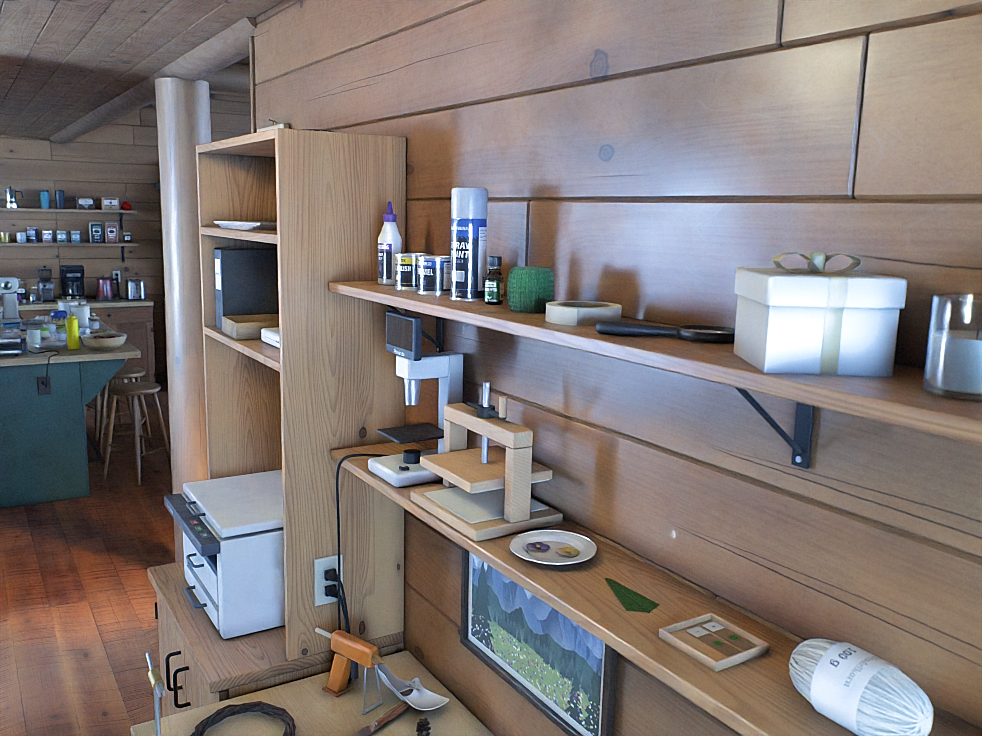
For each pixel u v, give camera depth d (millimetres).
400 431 1756
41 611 3908
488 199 1674
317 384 1916
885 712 860
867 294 861
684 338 1099
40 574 4296
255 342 2168
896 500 976
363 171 1891
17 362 5087
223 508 2169
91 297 8540
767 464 1131
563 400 1505
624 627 1134
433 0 1789
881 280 858
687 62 1201
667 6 1221
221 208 2407
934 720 938
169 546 4687
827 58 1010
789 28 1050
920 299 934
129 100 4784
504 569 1332
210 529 2107
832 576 1057
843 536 1039
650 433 1320
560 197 1472
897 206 949
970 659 917
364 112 2119
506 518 1458
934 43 900
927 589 952
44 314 7866
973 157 875
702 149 1187
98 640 3660
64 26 2973
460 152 1742
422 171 1887
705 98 1175
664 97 1241
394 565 2099
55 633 3711
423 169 1882
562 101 1445
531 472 1491
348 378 1953
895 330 870
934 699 955
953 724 931
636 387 1339
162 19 2825
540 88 1495
